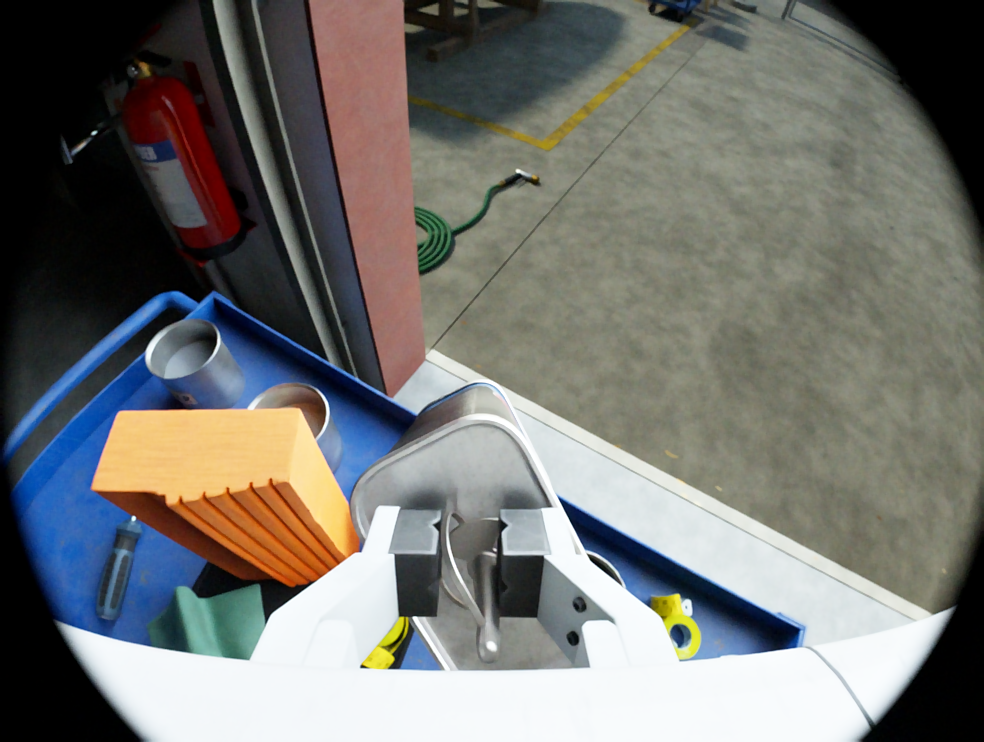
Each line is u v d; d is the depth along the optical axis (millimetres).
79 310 1513
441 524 99
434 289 1728
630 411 1504
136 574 423
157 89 671
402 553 84
